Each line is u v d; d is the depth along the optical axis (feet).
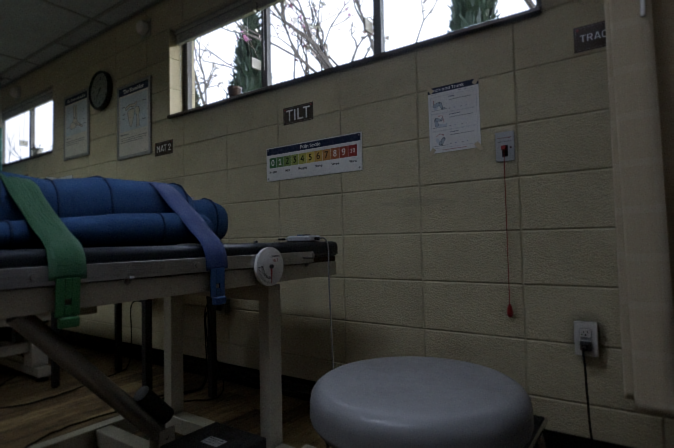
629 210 3.396
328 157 7.214
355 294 6.880
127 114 10.640
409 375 2.833
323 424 2.408
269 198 7.963
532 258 5.432
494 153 5.719
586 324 4.958
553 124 5.330
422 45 6.279
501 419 2.207
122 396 4.487
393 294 6.505
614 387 4.919
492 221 5.715
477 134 5.847
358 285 6.852
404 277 6.409
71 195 3.790
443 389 2.558
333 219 7.149
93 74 11.668
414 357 3.269
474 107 5.877
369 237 6.758
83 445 5.423
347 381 2.743
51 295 3.046
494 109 5.731
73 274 3.087
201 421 5.736
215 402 7.365
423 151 6.283
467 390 2.533
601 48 5.061
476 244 5.826
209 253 4.070
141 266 3.520
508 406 2.310
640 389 3.322
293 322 7.581
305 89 7.541
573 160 5.199
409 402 2.368
